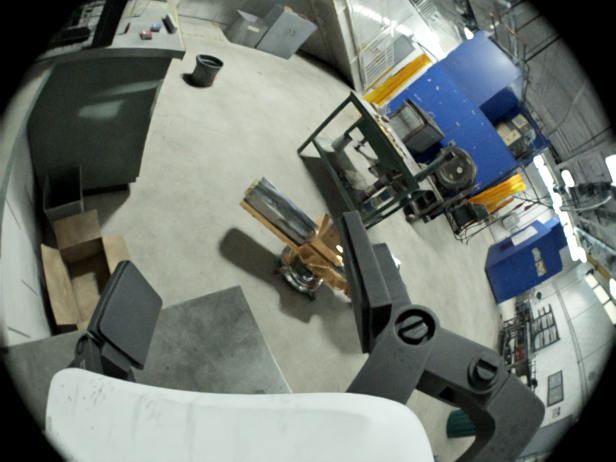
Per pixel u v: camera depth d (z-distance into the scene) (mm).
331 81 4513
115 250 894
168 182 1402
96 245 876
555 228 4372
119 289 80
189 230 1368
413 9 3845
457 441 1924
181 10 2442
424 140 3026
